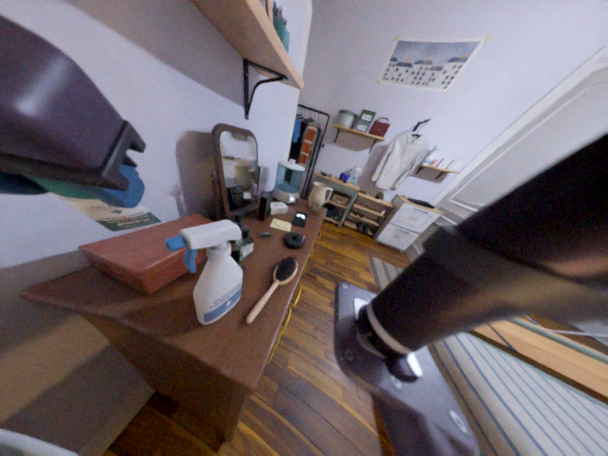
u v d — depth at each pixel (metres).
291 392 0.858
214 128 0.405
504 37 1.736
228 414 0.475
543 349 1.102
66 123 0.089
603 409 0.800
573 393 0.807
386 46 1.894
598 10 1.653
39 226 0.302
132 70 0.318
